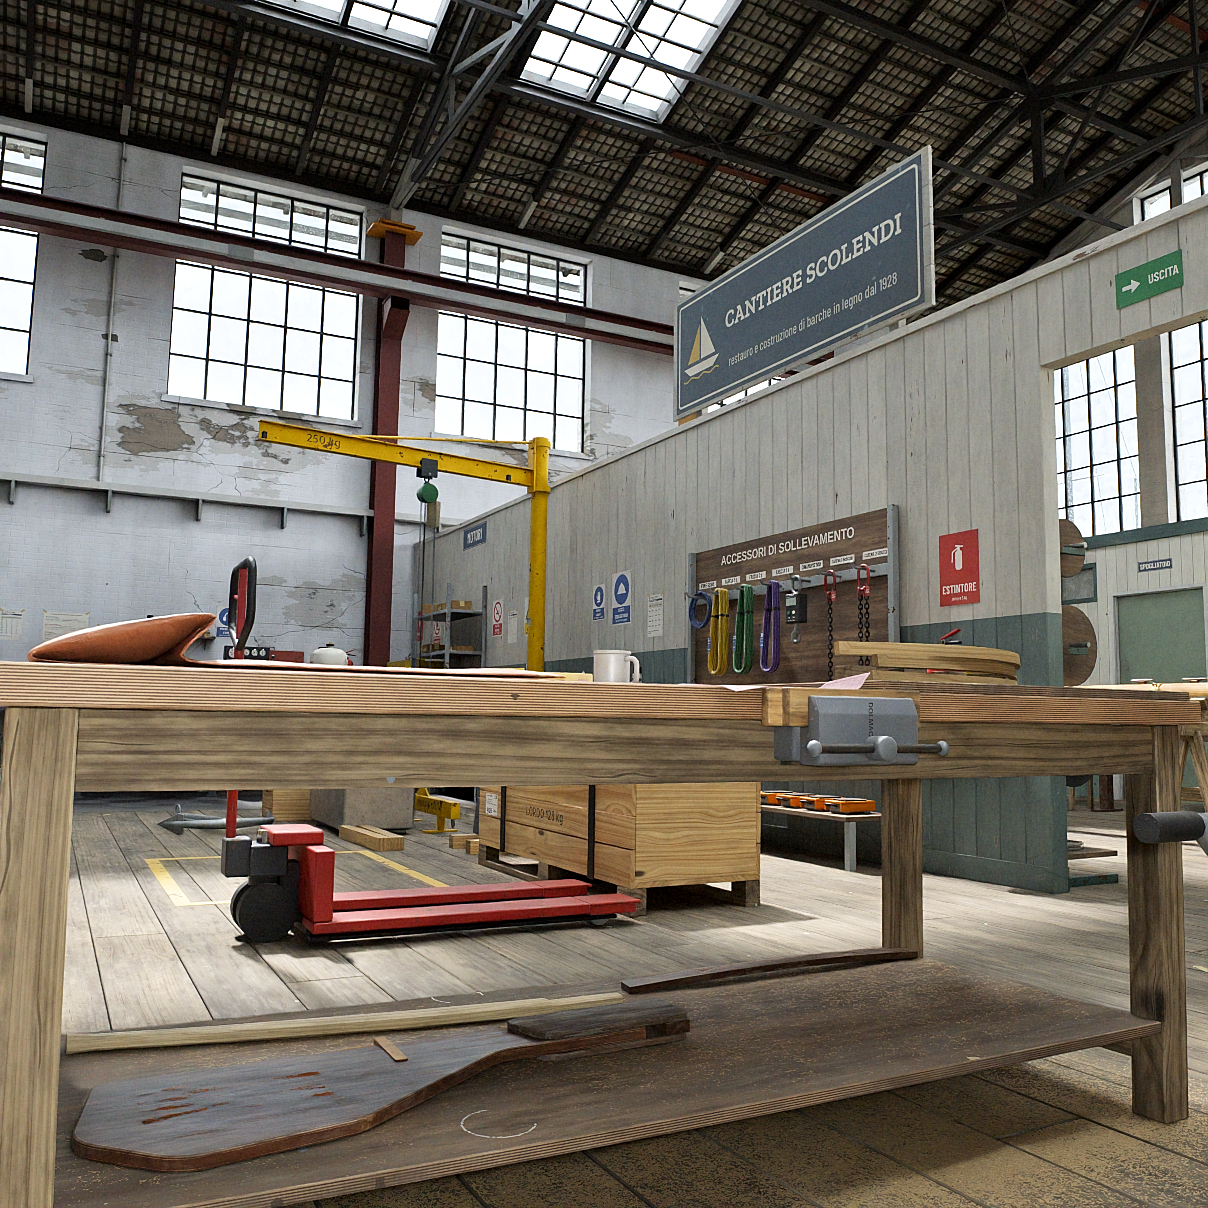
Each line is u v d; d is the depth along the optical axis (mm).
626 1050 1713
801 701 1464
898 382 5514
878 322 5692
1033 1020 1909
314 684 1225
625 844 3922
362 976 2917
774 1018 1911
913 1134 1835
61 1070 1555
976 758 1741
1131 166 14220
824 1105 1974
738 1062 1659
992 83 12615
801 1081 1573
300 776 1236
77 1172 1208
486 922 3529
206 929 3497
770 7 11283
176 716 1179
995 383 4935
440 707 1293
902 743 1508
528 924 3565
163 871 4742
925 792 5172
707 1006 1987
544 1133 1361
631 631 7872
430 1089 1457
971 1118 1913
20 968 1080
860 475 5735
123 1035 1657
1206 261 4032
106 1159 1232
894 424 5523
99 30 10463
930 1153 1753
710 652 6660
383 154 12385
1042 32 11993
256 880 3359
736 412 6825
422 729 1309
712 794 4070
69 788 1116
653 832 3936
